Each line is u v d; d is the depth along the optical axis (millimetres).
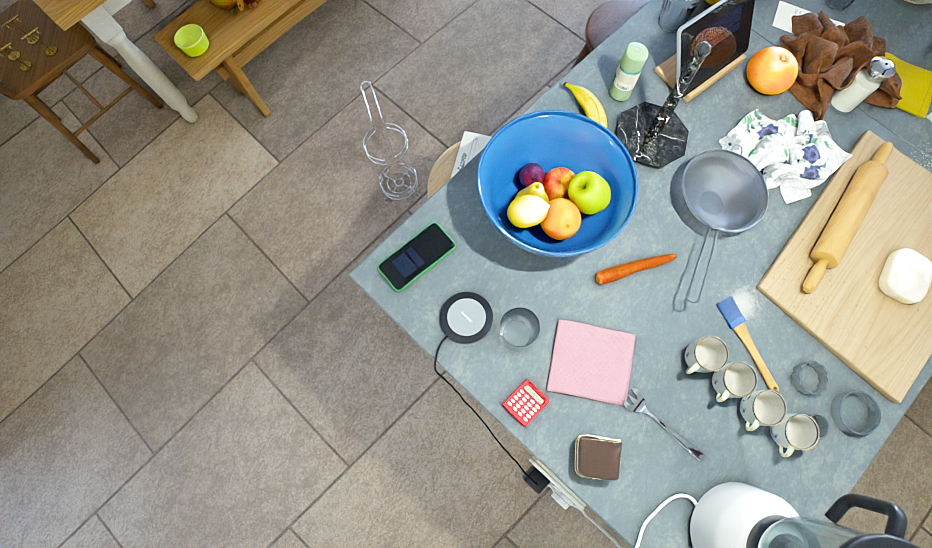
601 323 956
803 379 918
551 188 950
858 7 1145
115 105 2187
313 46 2236
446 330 949
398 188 2037
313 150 2092
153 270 1972
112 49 2273
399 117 2123
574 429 907
